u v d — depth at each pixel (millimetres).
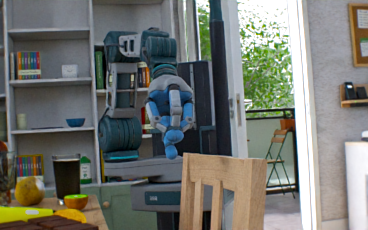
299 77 3727
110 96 3292
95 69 3111
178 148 1721
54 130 2930
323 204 3619
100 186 2940
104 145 1437
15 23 3183
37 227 750
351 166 3532
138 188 1474
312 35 3676
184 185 1276
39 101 3190
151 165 1465
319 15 3699
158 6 3397
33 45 3201
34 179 1242
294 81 3816
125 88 1426
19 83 2927
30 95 3179
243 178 960
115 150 1437
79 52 3263
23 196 1203
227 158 1066
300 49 3698
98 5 3308
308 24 3674
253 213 927
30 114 3173
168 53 1144
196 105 1710
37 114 3182
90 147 3244
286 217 4537
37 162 2930
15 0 3191
